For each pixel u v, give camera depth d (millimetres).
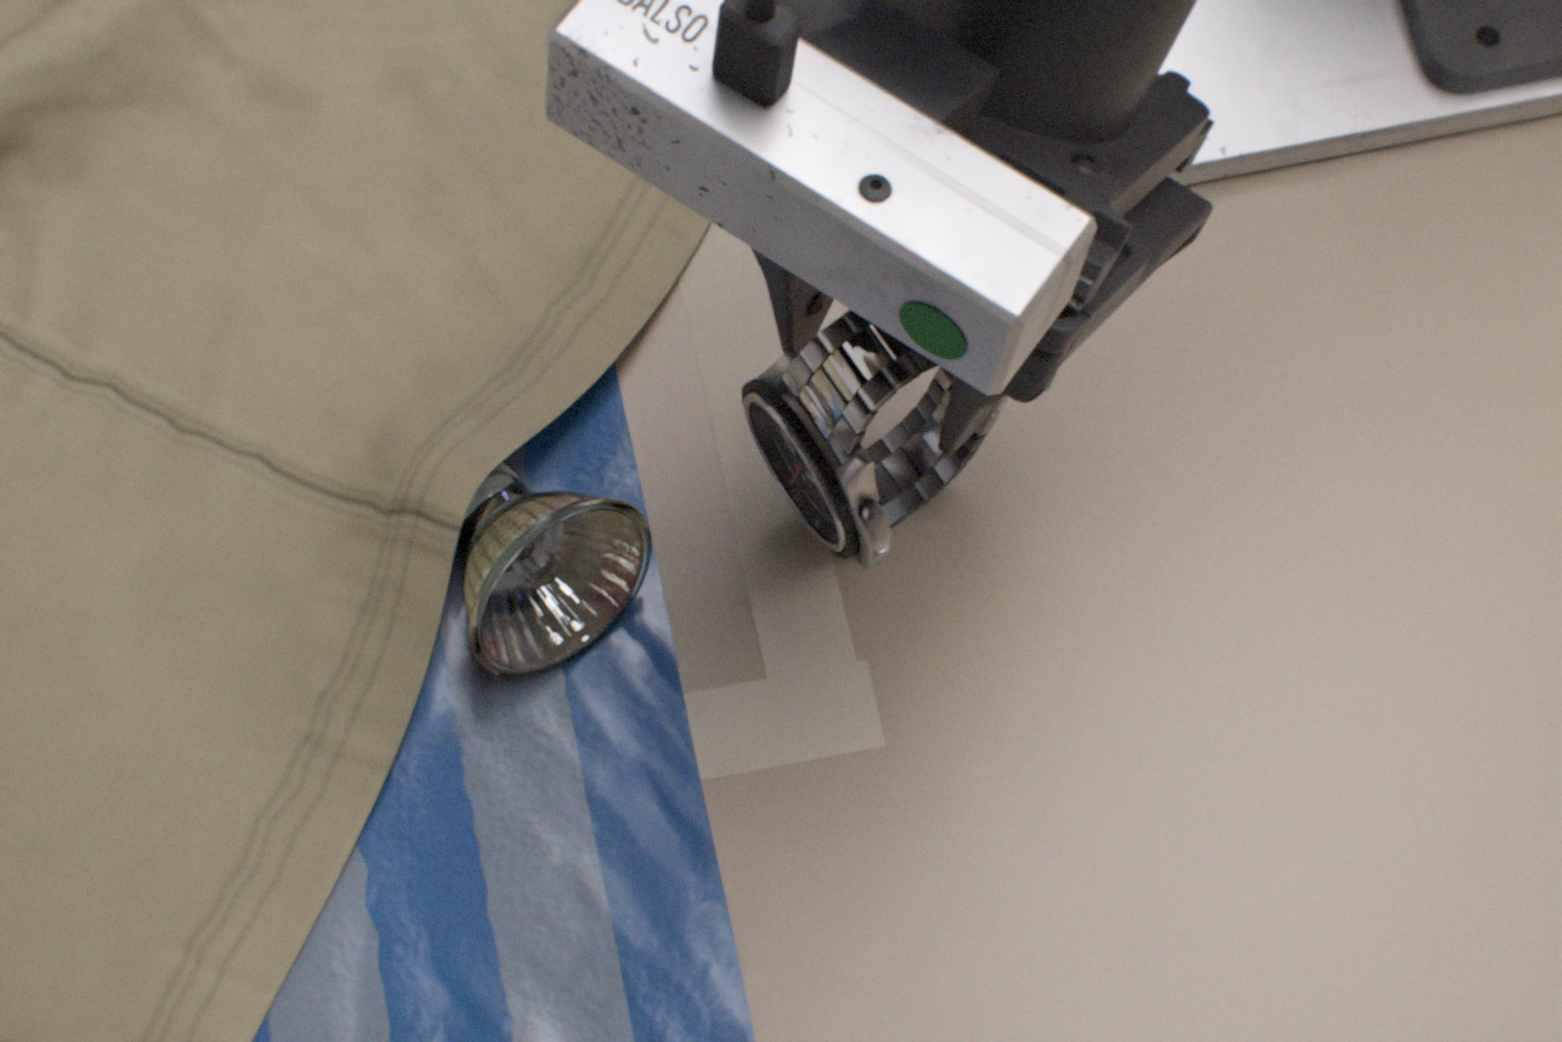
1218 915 638
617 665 659
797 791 649
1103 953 635
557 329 683
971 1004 632
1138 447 678
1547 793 647
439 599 645
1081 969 634
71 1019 631
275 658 659
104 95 699
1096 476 675
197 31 707
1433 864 641
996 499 674
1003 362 437
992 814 647
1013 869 642
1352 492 673
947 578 667
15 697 657
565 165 703
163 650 660
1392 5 707
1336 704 655
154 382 684
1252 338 687
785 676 659
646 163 453
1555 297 690
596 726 654
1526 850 642
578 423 681
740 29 424
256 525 671
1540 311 688
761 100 436
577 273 692
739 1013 631
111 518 672
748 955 636
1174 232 553
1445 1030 628
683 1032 630
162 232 698
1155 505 672
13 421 681
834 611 664
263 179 703
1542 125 706
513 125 707
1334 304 690
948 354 443
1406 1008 630
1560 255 694
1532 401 680
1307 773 649
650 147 449
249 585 666
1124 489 674
